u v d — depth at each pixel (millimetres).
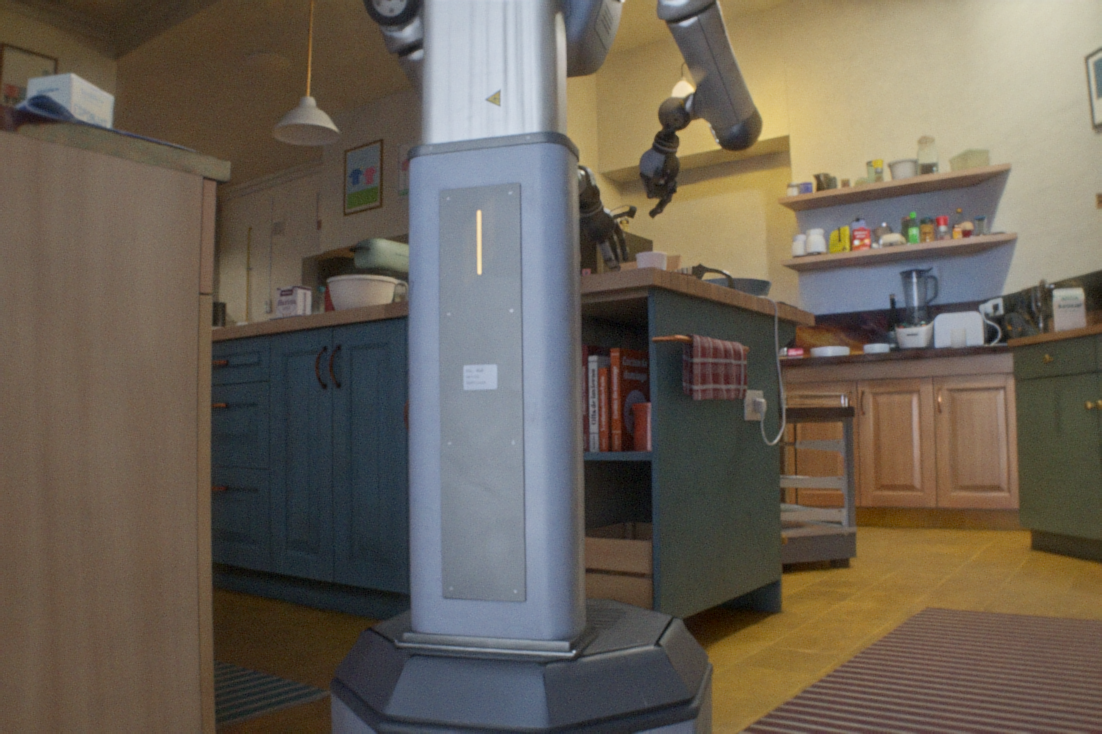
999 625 2174
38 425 906
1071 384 3184
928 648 1989
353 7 5170
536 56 1184
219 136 7401
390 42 1500
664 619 1300
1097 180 3540
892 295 4670
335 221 6921
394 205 6524
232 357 2926
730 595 2227
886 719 1515
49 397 918
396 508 2412
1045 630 2092
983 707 1544
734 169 5683
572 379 1155
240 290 8874
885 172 4796
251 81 6239
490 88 1198
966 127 4536
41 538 900
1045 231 3913
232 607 2660
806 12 5111
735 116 1540
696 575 2080
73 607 922
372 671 1162
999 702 1566
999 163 4268
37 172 917
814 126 5058
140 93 6347
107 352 976
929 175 4408
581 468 1184
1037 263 3982
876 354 4488
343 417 2561
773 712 1594
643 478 2570
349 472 2541
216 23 4832
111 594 959
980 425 4203
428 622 1151
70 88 1165
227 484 2899
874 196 4747
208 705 1049
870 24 4873
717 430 2211
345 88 6454
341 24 5392
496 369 1148
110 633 954
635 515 2523
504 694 1051
